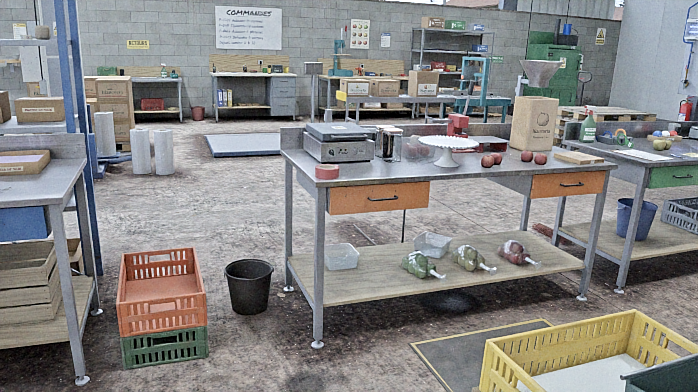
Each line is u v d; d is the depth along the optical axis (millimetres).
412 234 4249
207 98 10089
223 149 6870
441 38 11404
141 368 2390
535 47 11903
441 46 11460
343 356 2556
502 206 5087
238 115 10391
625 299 3229
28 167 2272
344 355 2565
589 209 5090
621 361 1634
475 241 3485
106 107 6316
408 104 11530
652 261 3843
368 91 8059
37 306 2263
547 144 3227
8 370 2311
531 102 3094
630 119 7228
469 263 2996
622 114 7148
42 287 2248
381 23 10840
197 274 2710
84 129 3023
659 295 3292
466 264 3010
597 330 1609
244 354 2540
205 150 7151
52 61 5136
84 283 2684
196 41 9713
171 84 9785
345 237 4133
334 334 2749
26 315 2258
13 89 8885
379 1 10672
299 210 4751
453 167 2696
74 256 2915
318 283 2514
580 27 12581
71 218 4321
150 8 9275
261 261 3054
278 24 10121
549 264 3145
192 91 9954
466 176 2591
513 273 3004
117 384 2267
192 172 5957
